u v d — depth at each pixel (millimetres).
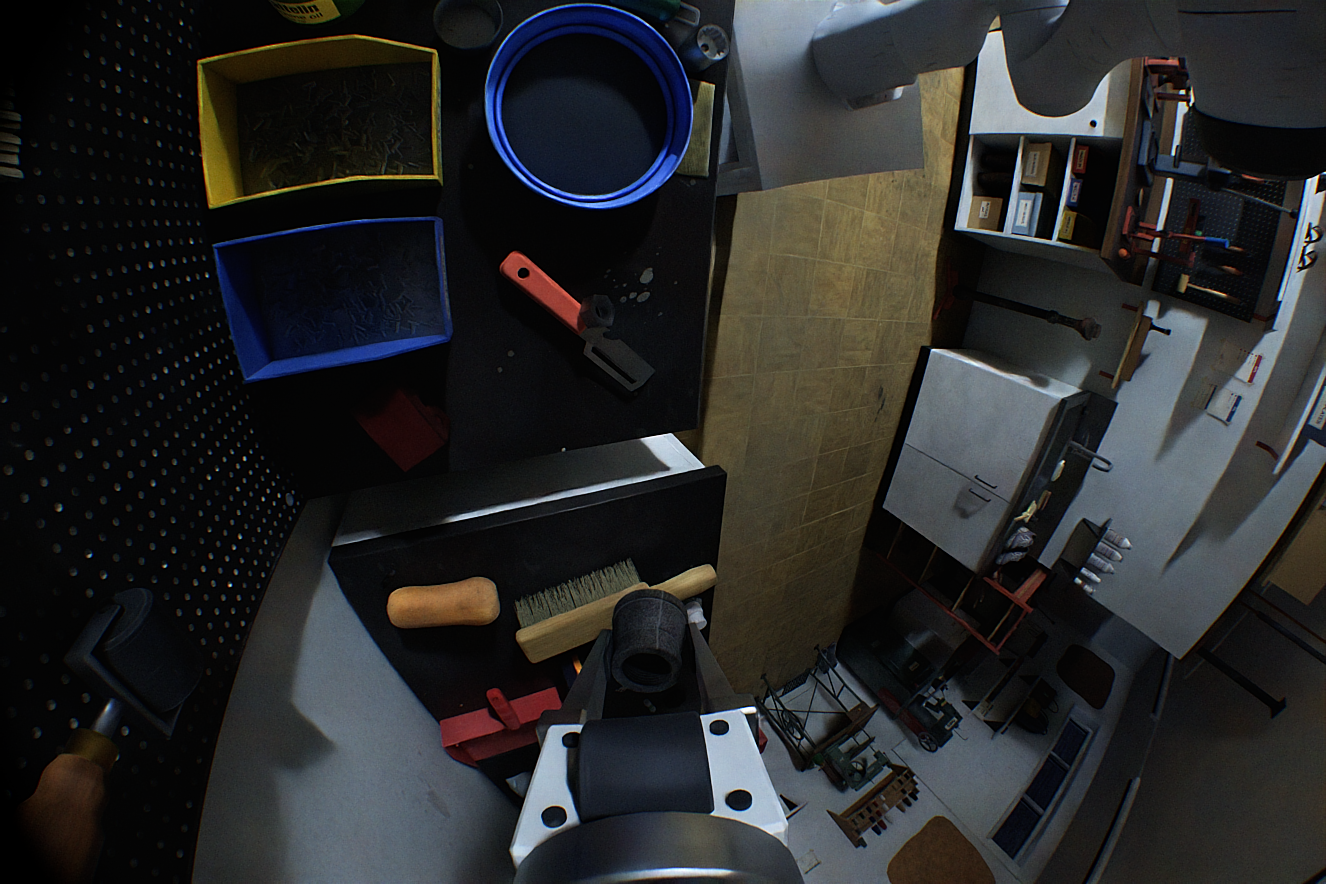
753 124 488
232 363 189
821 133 544
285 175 169
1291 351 857
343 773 233
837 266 1578
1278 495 968
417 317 275
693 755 82
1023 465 1697
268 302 199
